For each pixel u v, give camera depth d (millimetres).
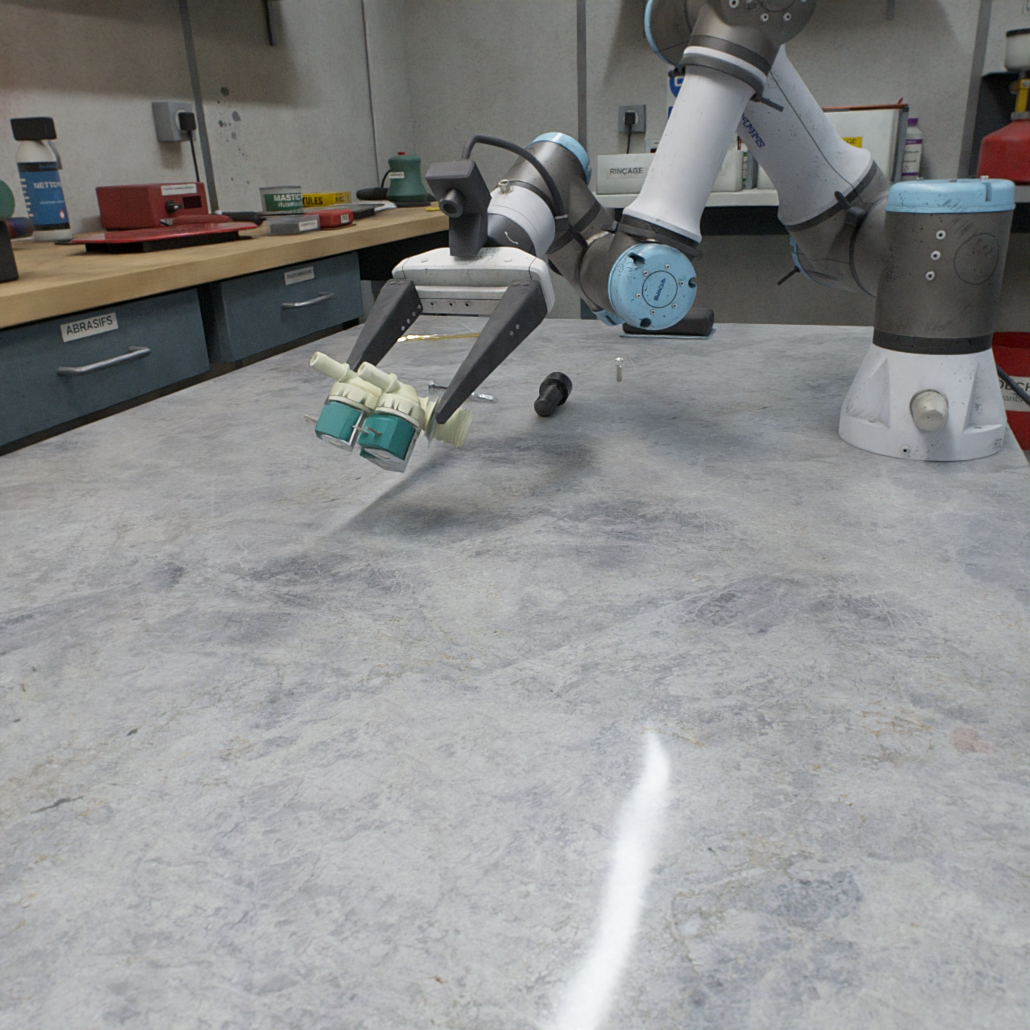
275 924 297
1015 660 431
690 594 506
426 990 271
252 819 345
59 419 1071
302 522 627
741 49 616
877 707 399
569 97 3056
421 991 271
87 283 1079
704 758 370
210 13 2191
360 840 332
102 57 1888
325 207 2056
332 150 2763
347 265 1674
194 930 296
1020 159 2278
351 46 2817
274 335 1472
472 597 512
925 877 306
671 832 331
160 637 481
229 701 421
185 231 1468
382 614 497
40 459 785
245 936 293
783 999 264
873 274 726
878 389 725
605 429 811
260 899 307
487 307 668
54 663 459
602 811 342
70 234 1686
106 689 435
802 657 440
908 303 689
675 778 359
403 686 428
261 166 2434
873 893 300
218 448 797
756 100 658
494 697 417
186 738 395
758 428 798
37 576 559
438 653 456
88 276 1106
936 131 2752
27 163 1606
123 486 711
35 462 777
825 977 271
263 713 411
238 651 464
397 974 277
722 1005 263
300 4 2541
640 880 309
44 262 1293
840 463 703
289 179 2562
